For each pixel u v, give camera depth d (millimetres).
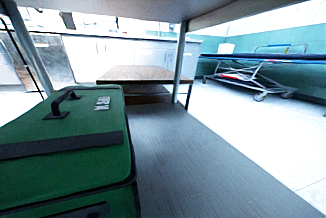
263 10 320
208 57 2255
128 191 171
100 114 304
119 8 480
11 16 452
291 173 608
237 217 264
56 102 286
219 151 446
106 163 171
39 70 560
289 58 1268
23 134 223
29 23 1362
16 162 166
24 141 206
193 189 316
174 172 361
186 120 653
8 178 146
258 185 331
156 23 2154
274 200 297
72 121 270
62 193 138
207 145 474
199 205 283
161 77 902
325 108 1442
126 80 771
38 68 555
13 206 128
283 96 1747
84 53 1606
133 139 495
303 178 584
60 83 1673
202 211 272
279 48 1847
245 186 328
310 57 1127
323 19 1437
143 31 2161
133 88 1499
